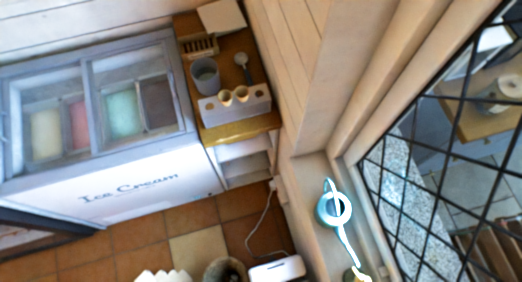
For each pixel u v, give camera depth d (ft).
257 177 6.419
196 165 4.654
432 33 1.774
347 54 2.141
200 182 5.463
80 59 4.288
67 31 4.212
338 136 3.404
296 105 3.042
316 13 1.913
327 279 3.881
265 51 3.838
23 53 4.331
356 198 3.643
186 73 4.141
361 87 2.559
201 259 6.271
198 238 6.400
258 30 3.916
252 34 4.441
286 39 2.743
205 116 3.617
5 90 4.173
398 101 2.294
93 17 4.132
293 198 4.813
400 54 1.953
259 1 3.408
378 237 3.365
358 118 2.800
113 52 4.329
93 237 6.386
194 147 4.043
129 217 6.173
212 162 4.688
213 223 6.499
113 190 4.602
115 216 5.842
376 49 2.179
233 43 4.298
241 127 3.899
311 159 3.990
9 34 4.010
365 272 3.566
